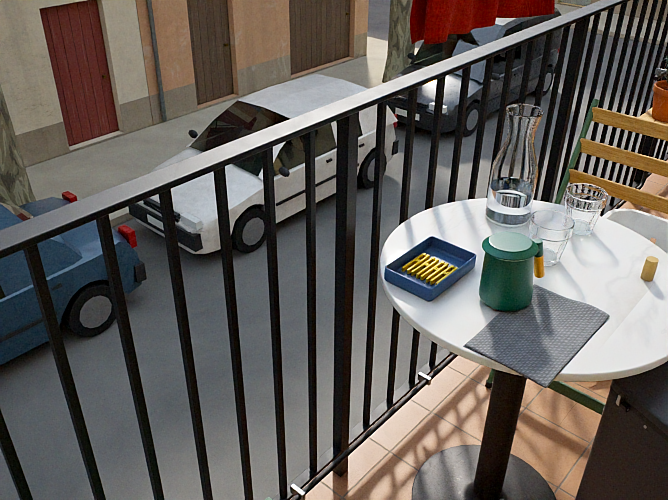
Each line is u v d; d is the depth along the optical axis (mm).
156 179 954
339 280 1429
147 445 1142
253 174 8539
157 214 8421
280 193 8670
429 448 1839
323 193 9399
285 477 1547
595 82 2152
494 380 1460
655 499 1145
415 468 1780
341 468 1738
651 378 1170
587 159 2385
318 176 9142
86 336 7105
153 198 8482
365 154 9791
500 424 1492
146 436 1131
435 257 1331
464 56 1491
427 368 1967
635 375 1179
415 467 1783
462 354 1106
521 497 1684
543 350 1096
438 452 1817
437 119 1482
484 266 1173
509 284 1146
